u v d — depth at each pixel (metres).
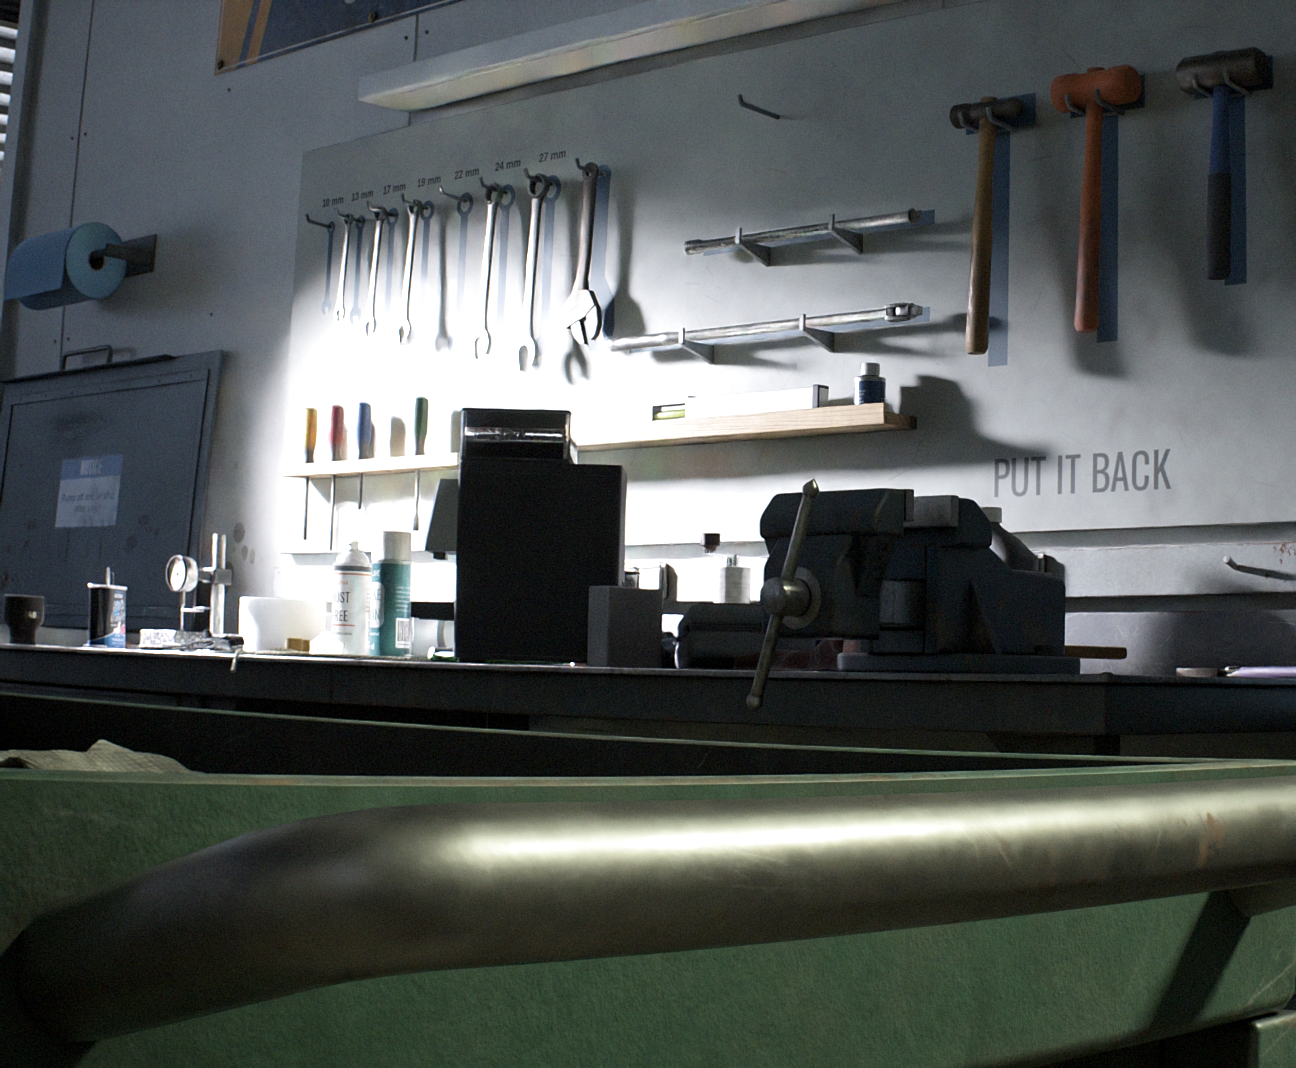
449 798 0.380
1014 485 3.165
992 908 0.372
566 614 2.915
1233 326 2.979
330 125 4.248
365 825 0.279
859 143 3.399
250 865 0.276
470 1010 0.379
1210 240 2.945
